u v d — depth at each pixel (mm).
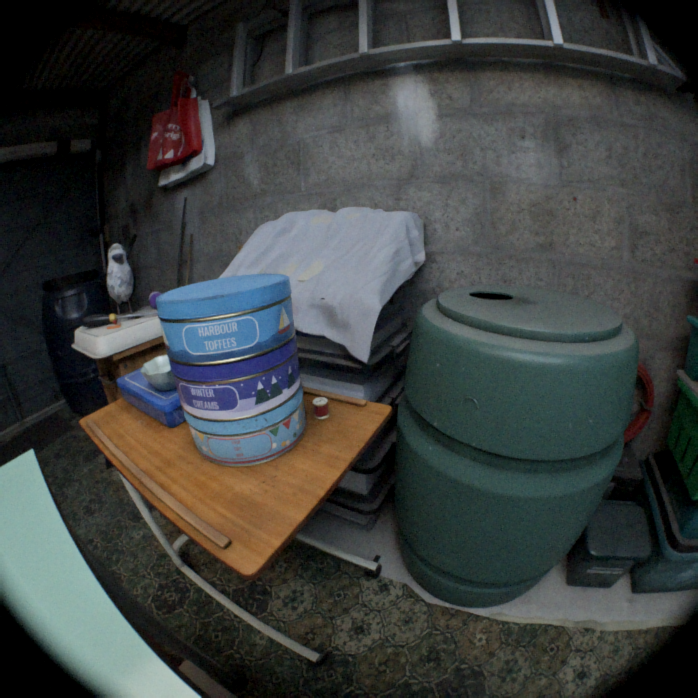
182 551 855
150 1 692
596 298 761
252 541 318
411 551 731
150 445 488
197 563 818
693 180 462
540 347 419
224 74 1063
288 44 759
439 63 717
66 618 78
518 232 820
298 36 761
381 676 488
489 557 511
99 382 1679
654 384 718
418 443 595
